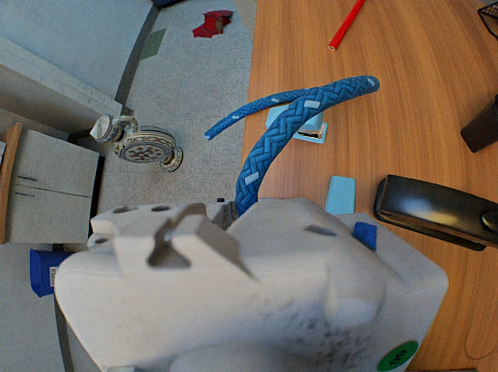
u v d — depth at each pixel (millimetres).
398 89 181
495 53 129
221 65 1168
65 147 1026
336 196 163
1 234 654
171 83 1277
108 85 1245
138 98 1365
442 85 162
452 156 154
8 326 870
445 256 145
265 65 236
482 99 141
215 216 84
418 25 175
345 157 193
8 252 1001
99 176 1365
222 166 1064
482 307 117
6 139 760
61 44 842
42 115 1090
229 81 1130
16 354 850
